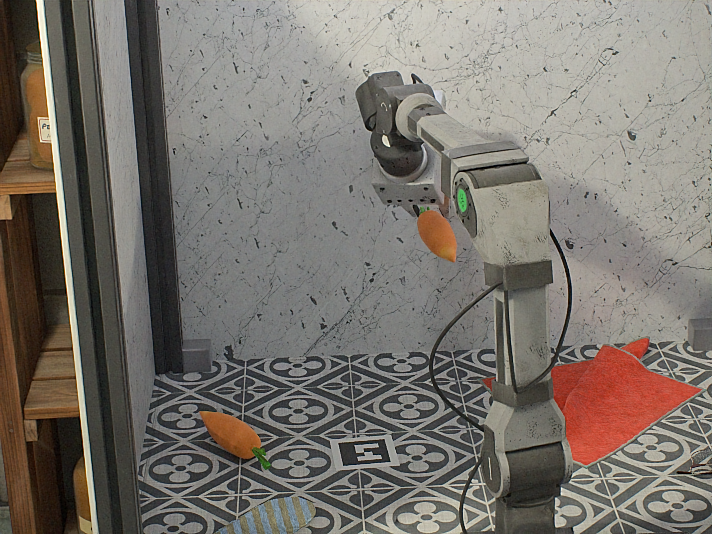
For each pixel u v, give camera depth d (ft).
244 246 7.114
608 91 6.910
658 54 6.855
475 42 6.799
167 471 6.363
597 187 7.080
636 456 6.378
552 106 6.925
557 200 7.096
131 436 5.130
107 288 4.836
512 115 6.933
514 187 5.161
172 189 6.995
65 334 8.441
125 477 5.093
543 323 5.184
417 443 6.528
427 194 6.438
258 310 7.238
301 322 7.271
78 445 8.918
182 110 6.858
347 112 6.894
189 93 6.830
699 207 7.139
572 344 7.376
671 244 7.203
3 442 7.695
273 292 7.207
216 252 7.119
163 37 6.730
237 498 6.150
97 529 5.163
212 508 6.084
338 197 7.044
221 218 7.058
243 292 7.201
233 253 7.125
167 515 6.045
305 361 7.290
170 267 6.998
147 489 6.233
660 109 6.952
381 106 6.017
